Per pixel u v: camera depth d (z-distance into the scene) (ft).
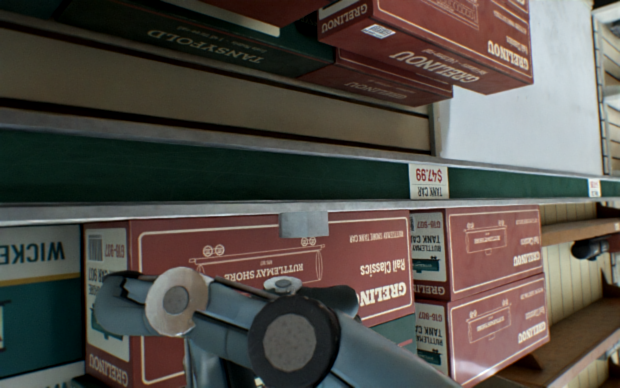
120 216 0.512
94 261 1.043
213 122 1.933
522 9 2.439
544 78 4.905
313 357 0.349
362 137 2.618
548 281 4.482
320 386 0.332
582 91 5.847
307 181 0.725
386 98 2.632
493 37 2.164
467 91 3.652
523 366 3.336
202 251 1.014
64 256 1.193
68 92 1.543
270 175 0.674
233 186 0.627
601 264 5.777
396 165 0.896
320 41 1.734
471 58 2.010
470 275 1.851
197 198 0.587
